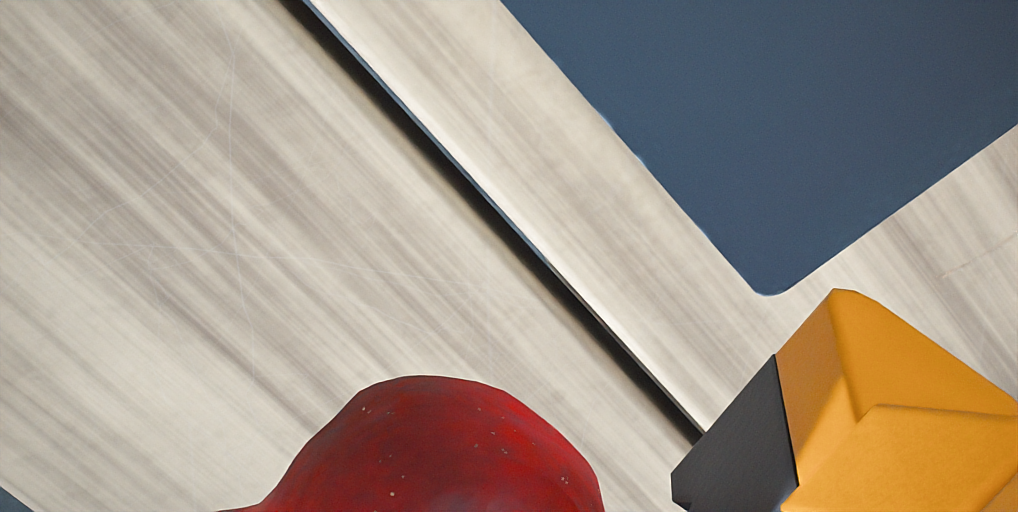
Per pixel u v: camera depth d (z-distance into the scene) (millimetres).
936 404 144
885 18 486
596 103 476
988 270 581
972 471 119
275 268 512
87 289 500
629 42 469
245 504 549
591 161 523
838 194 511
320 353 530
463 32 492
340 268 517
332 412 541
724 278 556
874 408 134
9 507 1712
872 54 491
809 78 489
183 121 483
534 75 504
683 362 567
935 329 588
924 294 579
